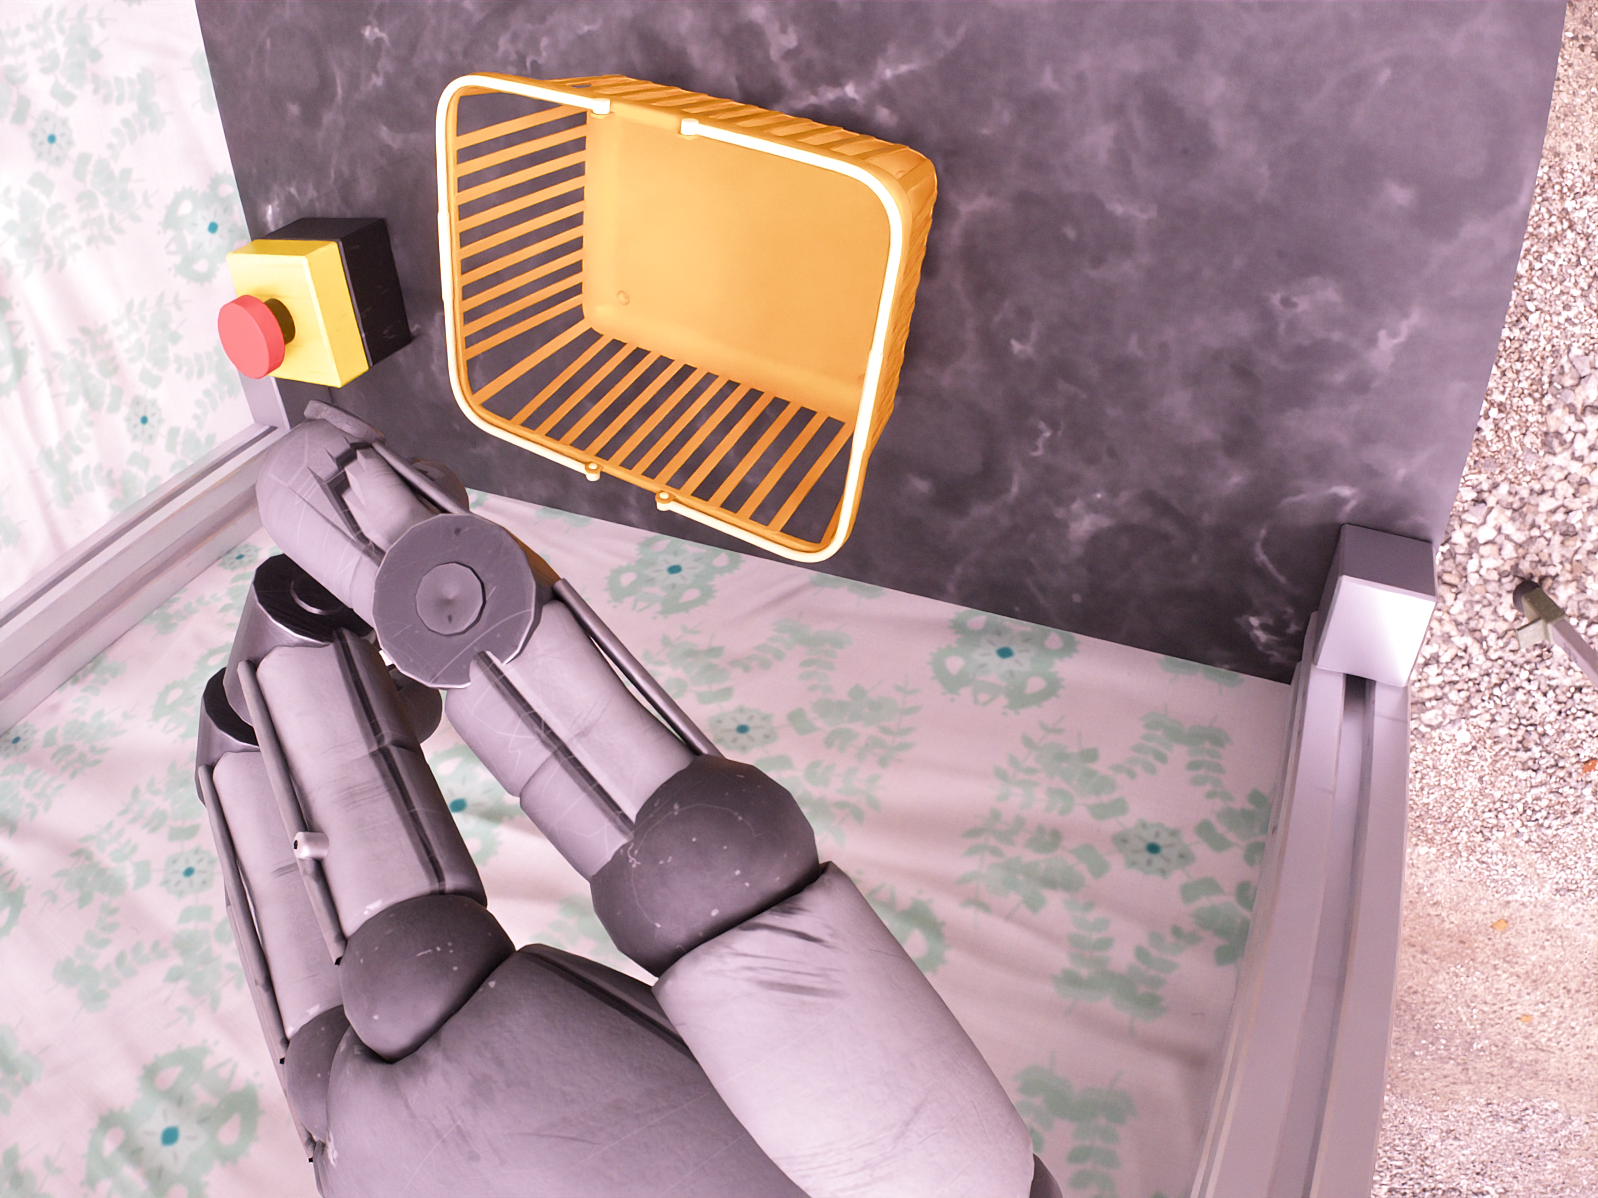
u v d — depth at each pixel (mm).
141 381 473
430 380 513
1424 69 251
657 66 359
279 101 447
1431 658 1237
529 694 93
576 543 499
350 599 99
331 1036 90
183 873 337
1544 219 889
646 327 426
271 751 97
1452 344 293
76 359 433
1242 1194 202
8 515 415
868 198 353
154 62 424
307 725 98
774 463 446
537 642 95
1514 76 239
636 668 101
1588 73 784
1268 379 330
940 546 432
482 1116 76
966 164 334
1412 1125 1787
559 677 95
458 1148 75
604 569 480
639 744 95
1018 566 420
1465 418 303
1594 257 883
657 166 381
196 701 415
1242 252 310
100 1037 278
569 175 404
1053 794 357
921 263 350
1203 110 289
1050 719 387
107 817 358
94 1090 262
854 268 372
